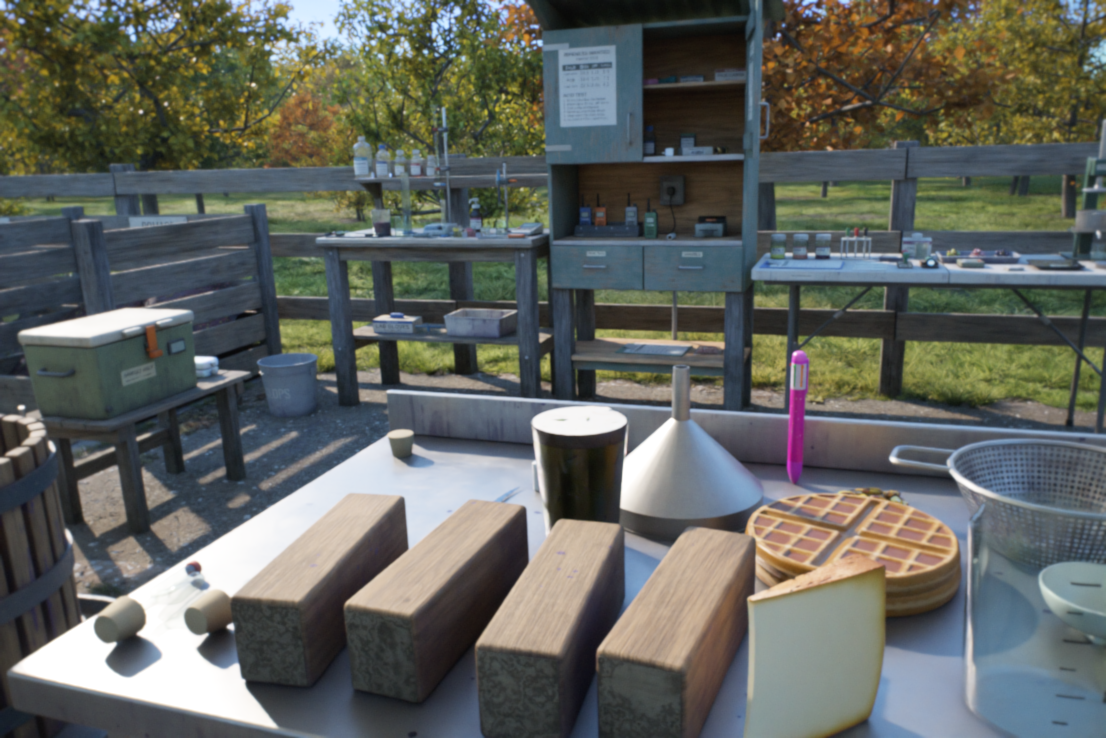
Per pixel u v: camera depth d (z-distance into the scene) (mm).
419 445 1136
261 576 639
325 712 592
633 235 3999
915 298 6307
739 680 614
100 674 644
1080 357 3640
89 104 12300
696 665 532
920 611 690
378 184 4602
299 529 888
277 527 894
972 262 3384
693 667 525
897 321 4159
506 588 722
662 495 848
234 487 3367
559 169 3982
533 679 536
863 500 825
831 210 16290
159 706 607
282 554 674
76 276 5442
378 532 727
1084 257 3508
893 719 567
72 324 2968
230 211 20904
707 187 4081
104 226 5315
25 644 1093
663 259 3795
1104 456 913
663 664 516
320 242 4202
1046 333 3968
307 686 618
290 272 9567
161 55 11564
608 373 4865
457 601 636
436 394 1153
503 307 4792
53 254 5250
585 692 593
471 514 738
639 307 4546
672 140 4078
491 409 1130
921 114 8118
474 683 619
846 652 541
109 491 3365
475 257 4008
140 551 2832
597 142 3756
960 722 562
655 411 1059
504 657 537
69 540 1212
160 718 609
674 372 879
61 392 2856
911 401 4217
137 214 5545
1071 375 4438
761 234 4258
